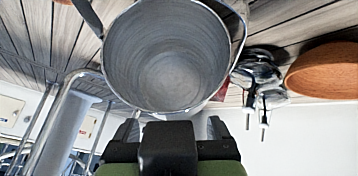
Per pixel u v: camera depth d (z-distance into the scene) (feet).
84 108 3.938
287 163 1.652
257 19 0.840
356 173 1.289
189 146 0.344
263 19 0.832
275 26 0.857
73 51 1.769
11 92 5.727
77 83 3.137
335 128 1.472
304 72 1.007
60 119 3.723
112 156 0.432
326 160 1.444
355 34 0.789
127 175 0.374
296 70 0.822
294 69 0.835
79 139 6.502
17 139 5.694
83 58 1.886
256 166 1.863
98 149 6.771
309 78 1.021
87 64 2.052
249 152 1.977
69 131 3.711
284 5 0.738
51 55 2.054
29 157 1.541
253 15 0.824
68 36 1.486
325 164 1.440
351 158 1.336
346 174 1.327
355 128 1.378
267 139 1.874
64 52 1.859
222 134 0.537
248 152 1.987
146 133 0.387
